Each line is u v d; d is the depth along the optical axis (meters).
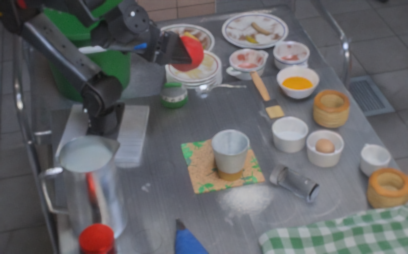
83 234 1.151
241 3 3.800
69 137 1.491
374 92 3.102
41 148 2.838
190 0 3.271
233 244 1.257
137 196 1.363
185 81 1.773
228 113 1.574
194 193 1.367
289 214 1.315
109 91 1.403
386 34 3.503
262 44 1.997
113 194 1.214
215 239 1.268
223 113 1.574
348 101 1.512
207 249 1.249
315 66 1.920
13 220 2.513
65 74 1.420
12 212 2.546
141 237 1.276
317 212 1.318
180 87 1.587
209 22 2.130
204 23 2.126
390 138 2.841
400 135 2.855
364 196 1.349
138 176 1.410
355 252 1.220
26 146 1.713
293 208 1.327
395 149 2.784
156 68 1.930
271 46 2.010
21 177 2.698
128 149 1.455
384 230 1.246
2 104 3.090
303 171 1.411
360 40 3.462
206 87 1.651
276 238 1.215
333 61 3.313
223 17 2.149
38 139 1.708
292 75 1.646
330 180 1.388
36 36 1.410
